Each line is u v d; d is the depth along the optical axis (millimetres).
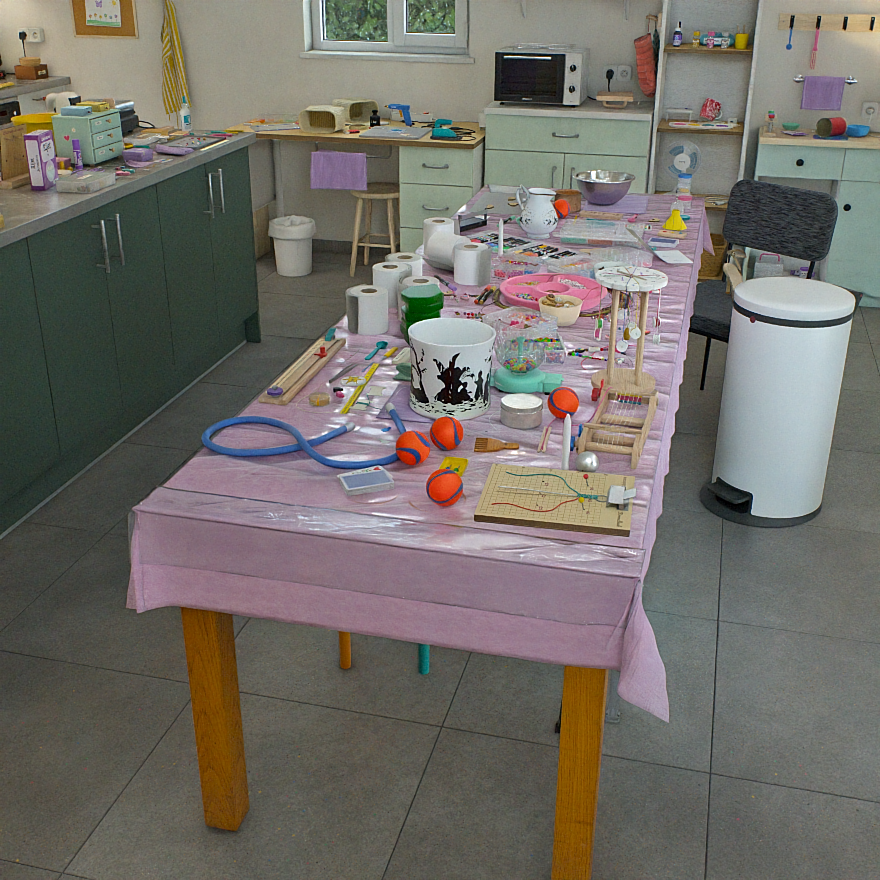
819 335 3132
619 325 2779
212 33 5912
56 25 6116
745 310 3208
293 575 1861
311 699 2597
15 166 3530
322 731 2493
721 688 2643
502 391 2371
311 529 1818
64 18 6087
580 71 5155
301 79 5893
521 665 2722
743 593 3025
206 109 6097
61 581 3063
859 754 2432
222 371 4540
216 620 1998
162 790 2318
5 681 2653
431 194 5329
